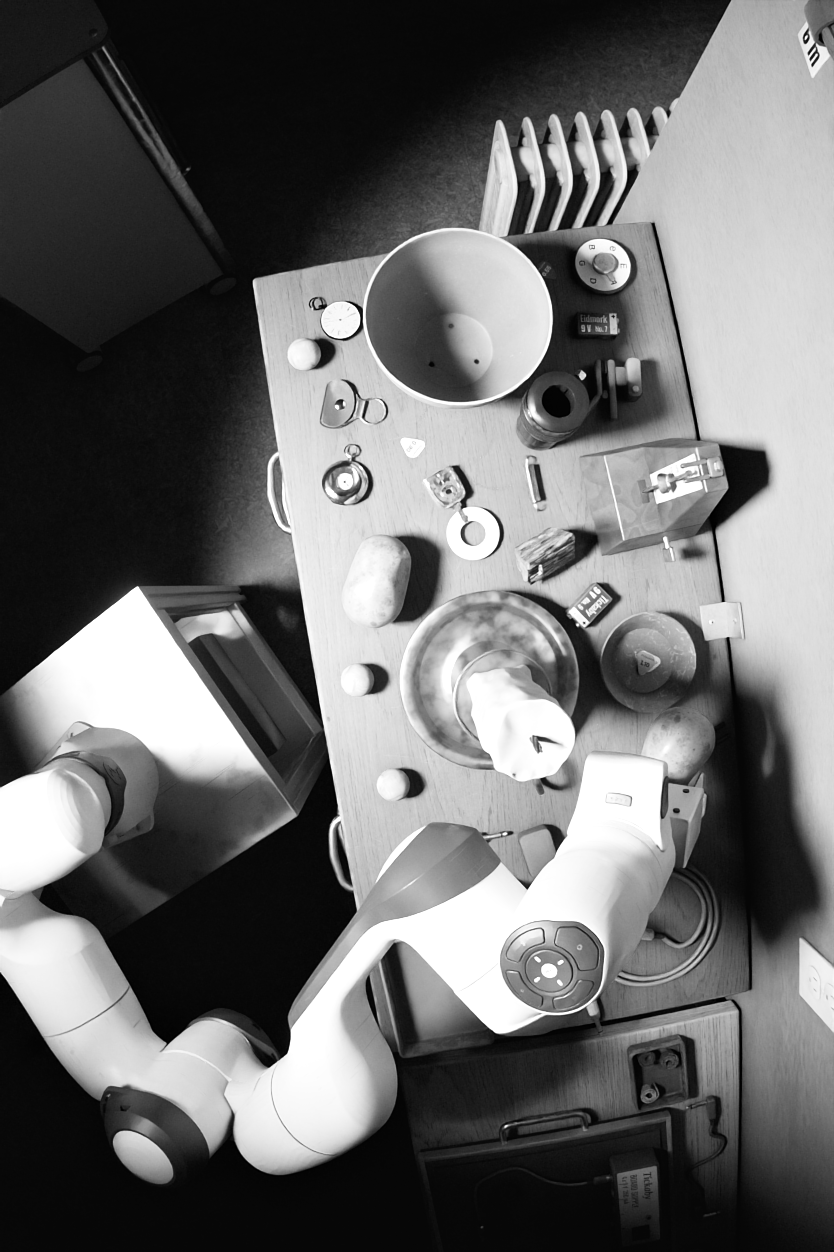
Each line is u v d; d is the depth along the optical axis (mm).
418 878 561
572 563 847
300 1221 1848
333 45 1559
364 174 1590
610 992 891
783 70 467
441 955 563
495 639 840
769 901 817
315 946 1763
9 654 1735
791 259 543
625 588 846
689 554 839
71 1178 1876
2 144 858
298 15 1554
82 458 1683
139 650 1070
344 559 859
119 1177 1865
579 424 706
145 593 1073
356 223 1603
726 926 877
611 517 785
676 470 680
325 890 1748
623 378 803
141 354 1654
